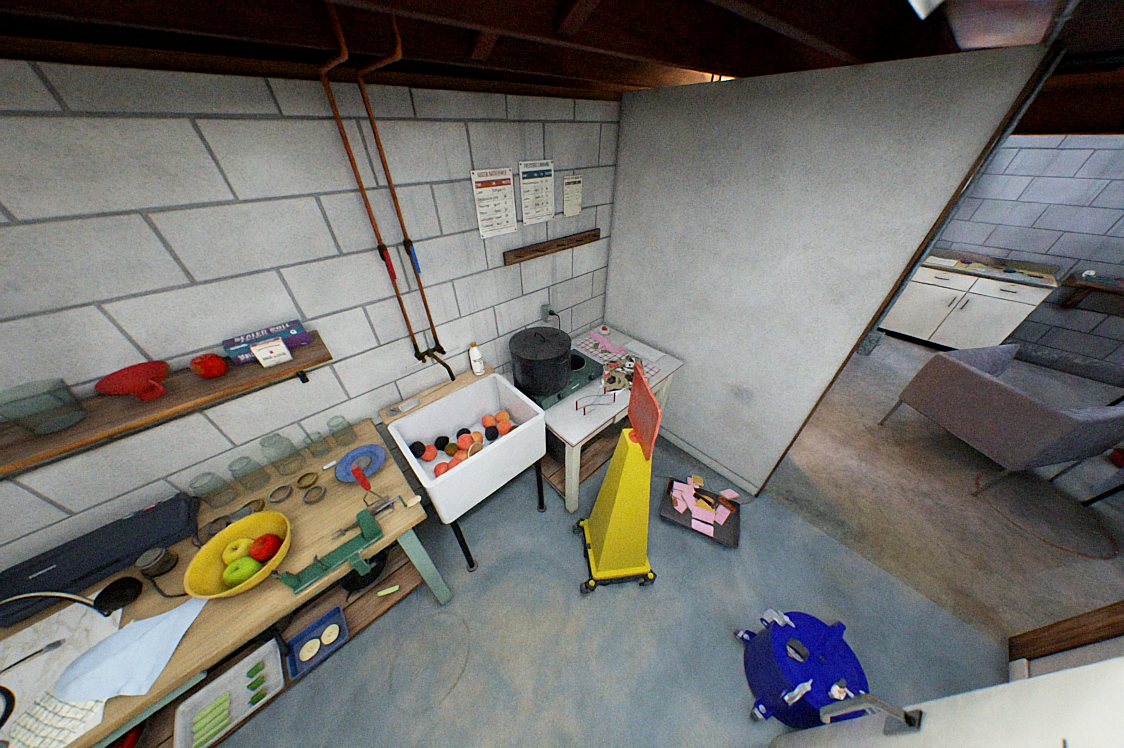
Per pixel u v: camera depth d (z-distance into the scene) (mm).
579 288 2162
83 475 987
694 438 2324
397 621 1602
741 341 1768
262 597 940
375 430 1471
